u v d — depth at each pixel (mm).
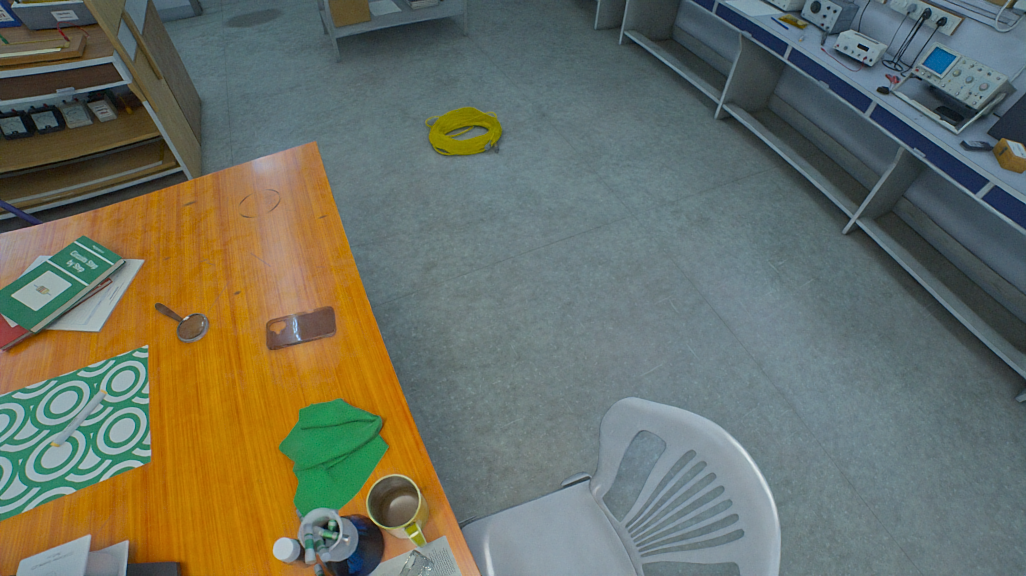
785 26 2264
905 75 2087
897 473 1580
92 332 896
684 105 3016
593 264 2110
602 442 961
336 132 2599
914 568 1377
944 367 1887
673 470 1570
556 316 1930
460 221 2217
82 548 569
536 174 2458
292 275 1030
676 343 1887
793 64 2239
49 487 707
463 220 2222
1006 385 1846
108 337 892
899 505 1506
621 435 909
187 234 1085
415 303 1921
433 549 717
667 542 1421
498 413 1662
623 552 1033
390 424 842
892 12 2159
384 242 2109
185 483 735
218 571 659
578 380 1762
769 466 1588
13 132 1813
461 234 2167
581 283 2041
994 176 1590
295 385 871
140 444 765
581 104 2913
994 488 1556
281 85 2909
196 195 1171
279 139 2542
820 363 1866
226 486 741
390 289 1955
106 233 1070
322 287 1016
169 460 755
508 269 2061
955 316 1949
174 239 1072
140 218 1108
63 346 870
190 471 748
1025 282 2032
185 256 1042
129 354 872
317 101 2796
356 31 3012
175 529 688
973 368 1892
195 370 867
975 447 1655
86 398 807
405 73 3041
